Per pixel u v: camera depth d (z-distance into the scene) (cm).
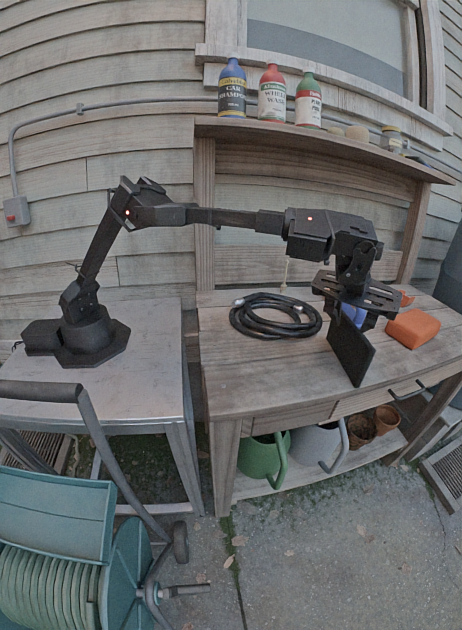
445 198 79.9
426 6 29.6
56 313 65.0
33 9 24.2
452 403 69.3
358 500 73.5
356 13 44.5
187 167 63.8
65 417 32.4
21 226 60.9
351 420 80.6
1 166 49.6
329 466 72.0
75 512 26.8
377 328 53.3
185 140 59.5
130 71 45.8
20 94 40.0
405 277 84.0
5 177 52.2
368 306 30.6
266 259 74.9
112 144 56.1
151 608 23.6
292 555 56.8
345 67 83.5
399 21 44.3
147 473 88.7
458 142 65.7
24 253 65.5
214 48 42.2
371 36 50.6
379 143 65.3
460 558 34.1
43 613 13.2
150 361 47.8
